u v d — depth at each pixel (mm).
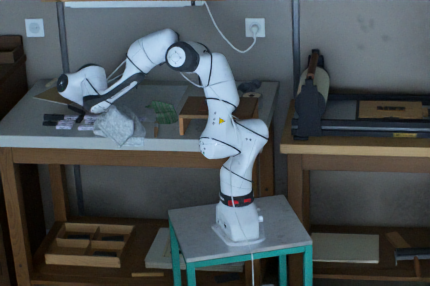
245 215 3434
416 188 4459
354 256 4217
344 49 4248
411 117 3951
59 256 4293
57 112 4105
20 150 3954
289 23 4239
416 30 4164
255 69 4348
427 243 4343
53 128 3944
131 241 4454
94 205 4753
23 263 4163
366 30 4199
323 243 4333
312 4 4189
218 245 3420
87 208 4766
